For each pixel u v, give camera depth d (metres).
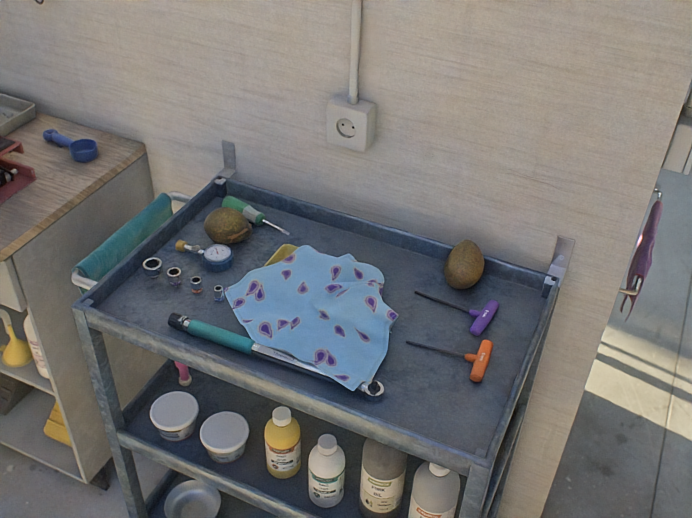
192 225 1.559
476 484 1.115
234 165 1.646
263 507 1.437
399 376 1.259
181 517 1.779
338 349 1.269
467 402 1.221
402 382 1.249
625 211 1.315
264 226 1.565
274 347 1.271
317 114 1.476
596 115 1.238
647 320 2.612
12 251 1.441
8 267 1.446
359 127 1.396
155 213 1.560
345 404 1.209
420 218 1.516
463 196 1.441
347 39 1.353
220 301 1.378
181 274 1.401
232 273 1.447
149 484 2.044
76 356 1.723
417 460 1.537
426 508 1.285
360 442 1.567
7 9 1.671
